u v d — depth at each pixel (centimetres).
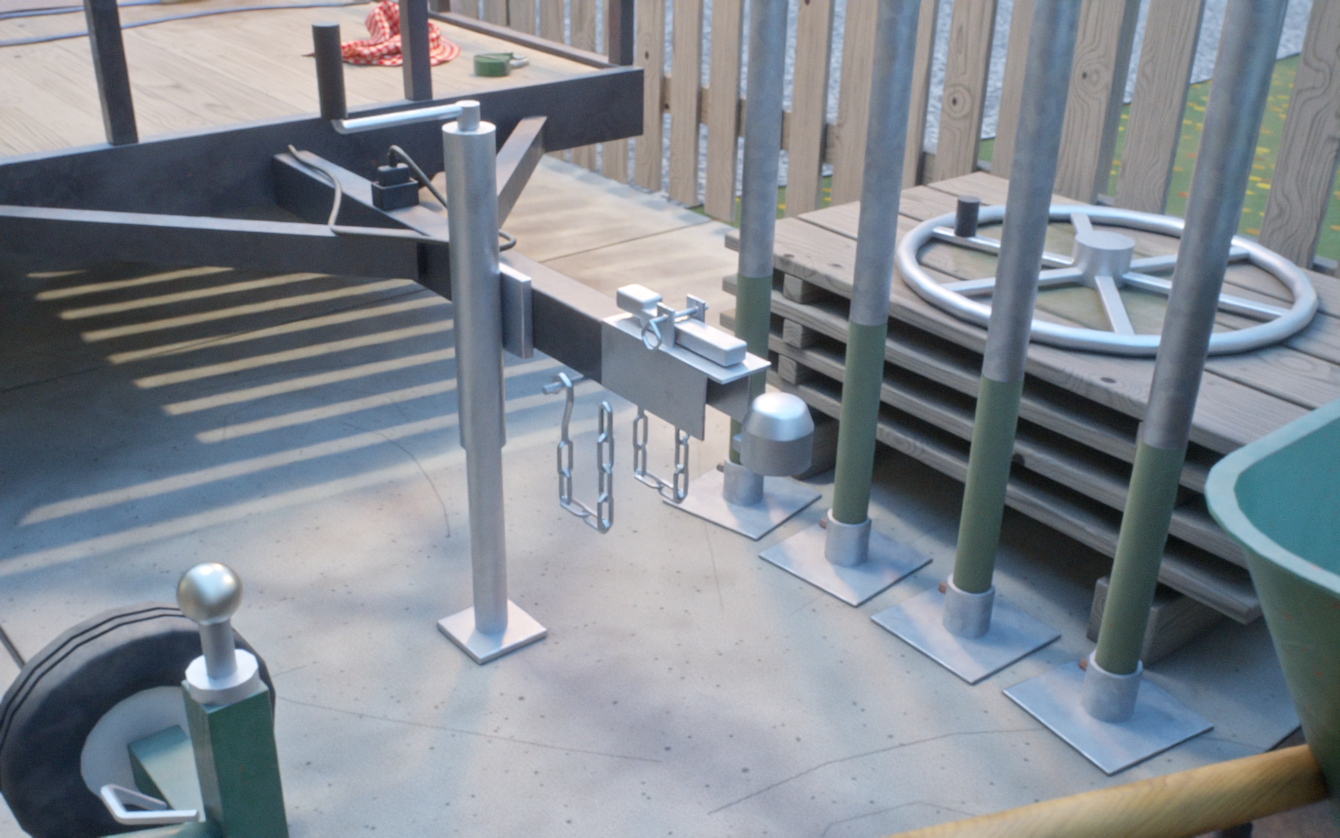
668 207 328.1
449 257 160.3
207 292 271.1
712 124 298.5
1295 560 76.6
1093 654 157.8
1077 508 171.9
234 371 238.1
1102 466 168.7
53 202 174.6
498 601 166.5
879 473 210.5
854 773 148.9
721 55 290.1
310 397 229.5
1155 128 217.3
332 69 128.0
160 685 128.8
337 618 172.5
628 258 295.1
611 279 283.3
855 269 167.9
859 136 266.4
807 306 197.2
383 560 184.8
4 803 141.5
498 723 154.9
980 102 242.1
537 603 176.6
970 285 183.0
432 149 207.3
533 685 161.3
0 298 265.5
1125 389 159.1
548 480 205.9
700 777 147.7
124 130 176.9
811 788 146.6
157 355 243.3
